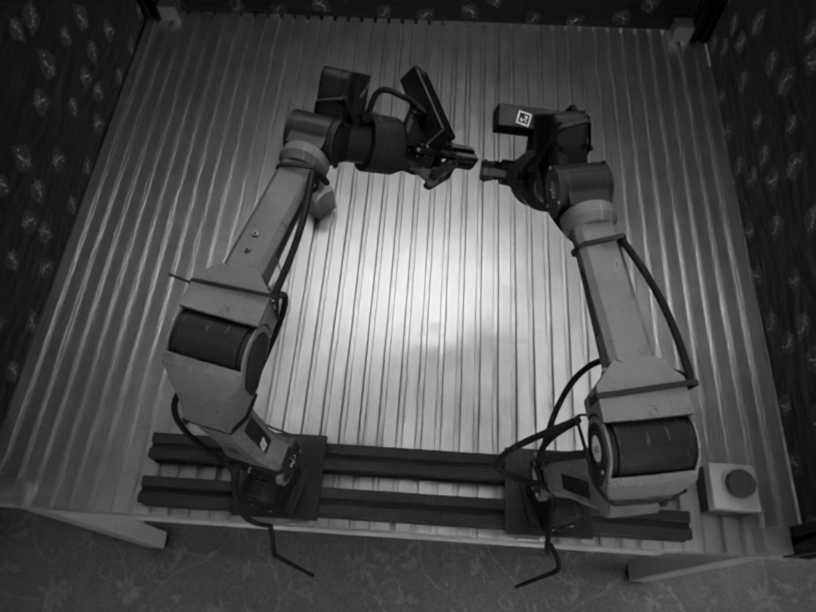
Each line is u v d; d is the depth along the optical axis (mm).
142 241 1208
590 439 588
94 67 1273
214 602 1597
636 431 551
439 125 770
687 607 1588
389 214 1233
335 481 1020
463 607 1590
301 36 1449
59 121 1166
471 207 1239
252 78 1403
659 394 560
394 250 1211
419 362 1097
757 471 1012
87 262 1188
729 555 970
